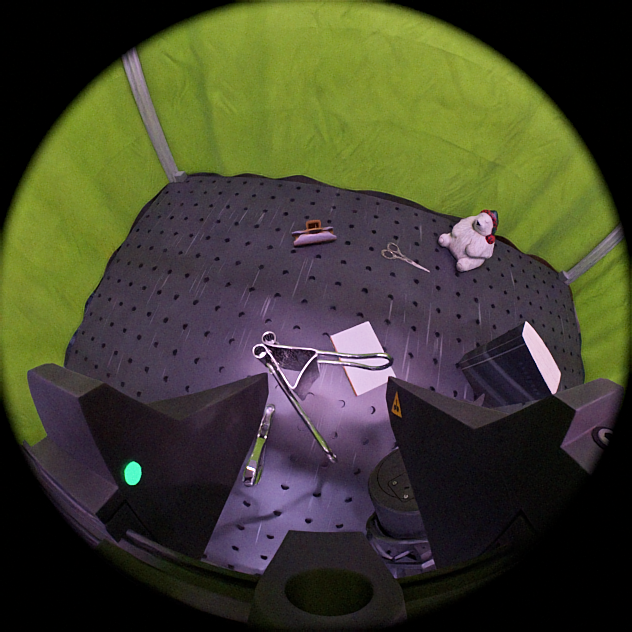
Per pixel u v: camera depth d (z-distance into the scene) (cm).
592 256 35.0
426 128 36.7
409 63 23.7
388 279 46.1
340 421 35.8
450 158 40.2
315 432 7.4
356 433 35.0
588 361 35.7
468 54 17.0
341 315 42.9
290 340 41.0
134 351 39.2
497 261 49.7
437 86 26.6
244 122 44.2
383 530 11.8
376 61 24.7
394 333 41.7
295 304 43.6
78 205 32.3
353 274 46.4
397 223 53.4
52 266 30.0
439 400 6.0
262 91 35.2
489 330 42.1
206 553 24.4
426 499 5.0
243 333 41.3
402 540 8.8
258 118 42.5
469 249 42.6
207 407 5.3
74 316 38.5
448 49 17.9
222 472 5.7
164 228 51.9
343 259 47.7
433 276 46.8
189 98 36.9
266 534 27.4
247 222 51.7
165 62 25.0
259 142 49.1
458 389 37.5
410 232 51.5
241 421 7.1
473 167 39.3
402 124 37.6
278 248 48.6
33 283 24.7
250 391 7.7
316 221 45.5
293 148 50.8
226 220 52.1
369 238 50.2
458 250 45.7
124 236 50.4
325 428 35.3
